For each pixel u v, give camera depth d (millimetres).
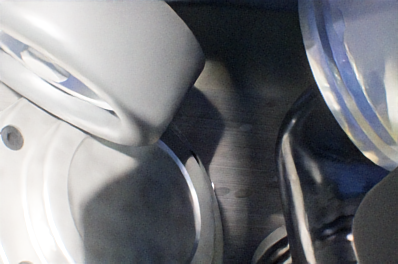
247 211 351
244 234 366
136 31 186
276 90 287
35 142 240
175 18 191
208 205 263
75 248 227
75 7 181
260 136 308
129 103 189
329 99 204
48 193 227
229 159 318
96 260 230
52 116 247
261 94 288
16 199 230
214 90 284
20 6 180
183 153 264
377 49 191
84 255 228
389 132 200
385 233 106
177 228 253
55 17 180
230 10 252
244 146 312
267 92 288
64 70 206
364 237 109
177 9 250
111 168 245
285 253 362
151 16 188
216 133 304
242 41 264
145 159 254
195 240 256
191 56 199
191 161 265
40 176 229
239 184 333
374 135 207
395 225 105
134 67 187
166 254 247
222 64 272
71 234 228
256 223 360
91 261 229
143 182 251
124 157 249
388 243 105
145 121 195
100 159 243
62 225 227
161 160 258
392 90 192
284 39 266
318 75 204
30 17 180
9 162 233
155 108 195
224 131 303
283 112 298
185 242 253
